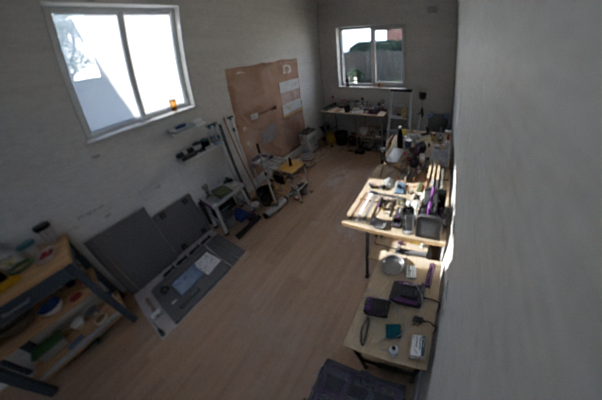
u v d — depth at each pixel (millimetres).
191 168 1875
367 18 3822
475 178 624
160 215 1438
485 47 610
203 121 2029
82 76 863
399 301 847
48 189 605
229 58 2299
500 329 183
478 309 291
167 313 950
